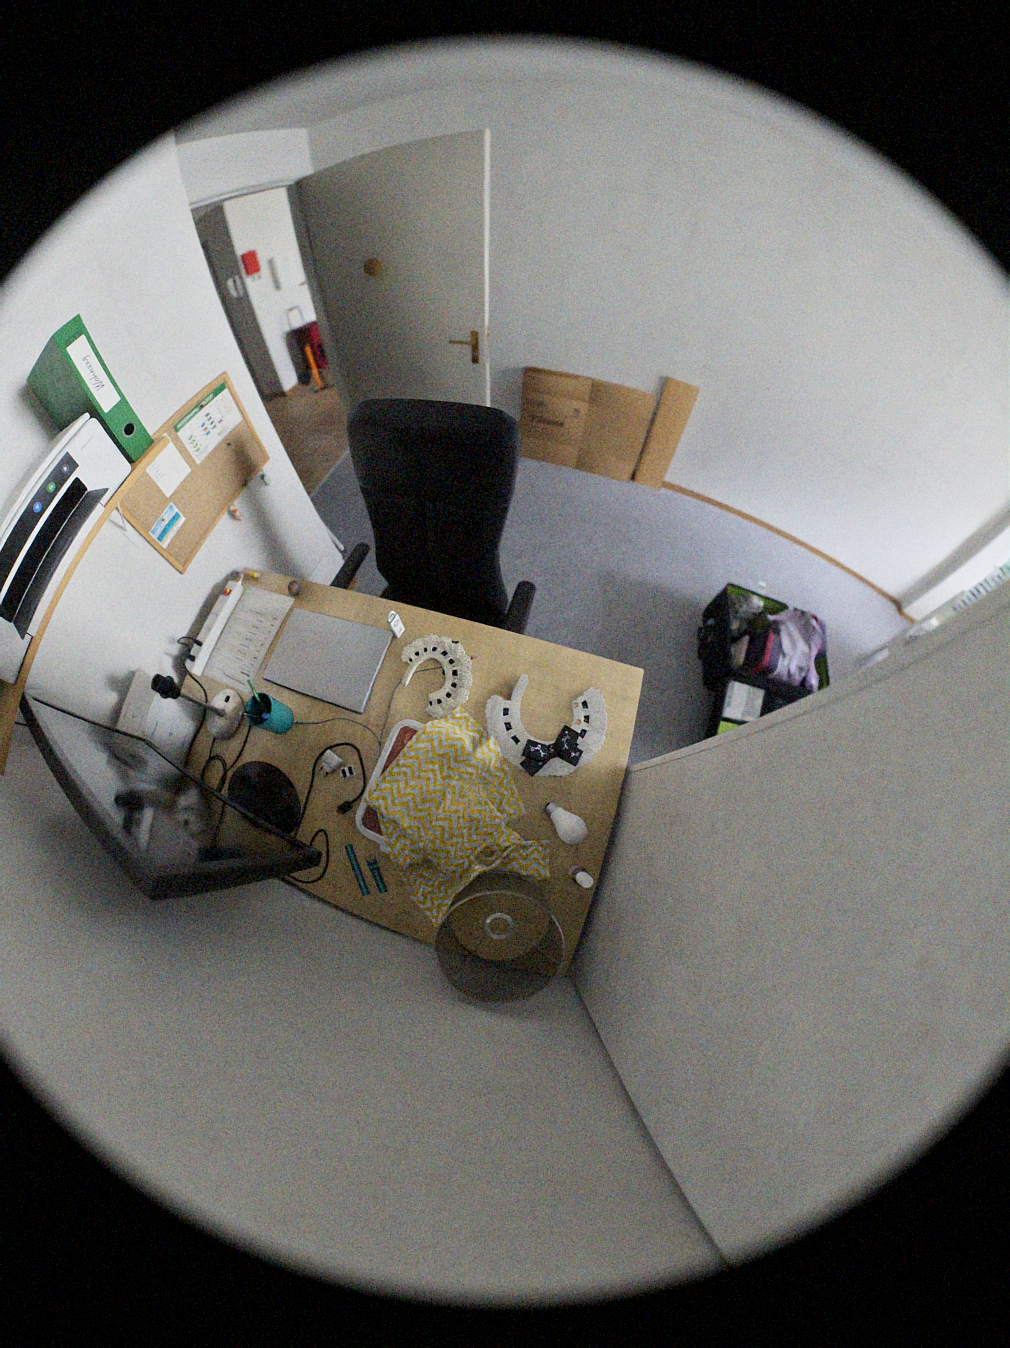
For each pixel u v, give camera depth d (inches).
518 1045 13.51
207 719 29.95
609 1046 13.13
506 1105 8.19
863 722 7.80
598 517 78.52
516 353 60.95
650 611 69.80
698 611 70.30
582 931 26.96
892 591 73.45
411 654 33.43
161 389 16.99
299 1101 5.12
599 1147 5.42
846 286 18.13
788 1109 2.55
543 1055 12.75
